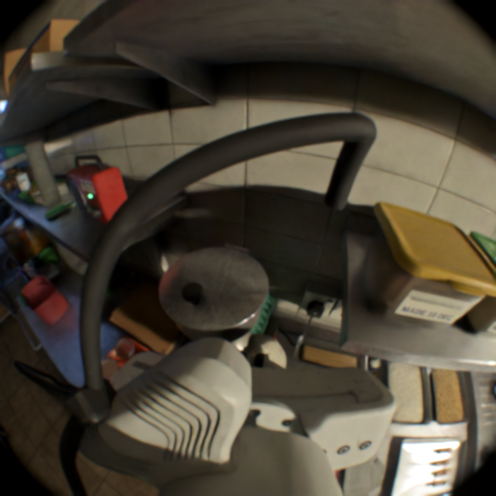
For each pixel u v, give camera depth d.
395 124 0.243
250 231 0.499
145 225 0.391
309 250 0.464
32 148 0.747
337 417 0.071
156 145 0.447
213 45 0.183
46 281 0.704
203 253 0.347
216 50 0.203
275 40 0.165
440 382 0.414
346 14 0.083
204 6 0.089
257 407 0.080
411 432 0.329
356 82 0.230
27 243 0.833
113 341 0.607
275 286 0.585
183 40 0.157
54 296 0.605
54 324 0.604
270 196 0.421
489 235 0.242
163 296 0.266
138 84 0.296
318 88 0.261
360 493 0.210
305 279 0.523
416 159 0.258
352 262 0.300
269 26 0.129
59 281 0.808
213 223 0.531
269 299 0.528
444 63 0.092
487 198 0.215
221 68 0.289
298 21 0.112
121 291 0.810
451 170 0.234
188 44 0.172
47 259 0.905
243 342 0.394
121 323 0.642
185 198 0.502
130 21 0.089
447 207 0.271
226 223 0.514
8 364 0.854
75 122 0.499
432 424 0.324
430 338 0.177
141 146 0.466
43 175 0.832
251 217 0.473
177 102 0.359
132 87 0.287
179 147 0.429
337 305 0.473
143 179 0.527
